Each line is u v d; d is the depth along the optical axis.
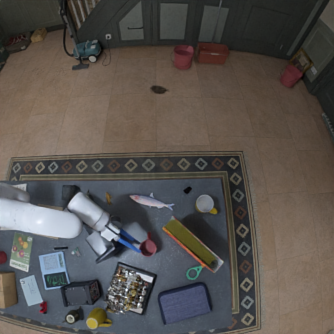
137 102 2.192
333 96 2.082
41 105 2.169
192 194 0.997
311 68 2.319
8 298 0.660
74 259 0.841
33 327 1.201
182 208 0.968
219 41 2.573
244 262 1.546
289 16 1.988
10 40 2.726
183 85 2.326
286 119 2.204
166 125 2.075
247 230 1.662
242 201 1.770
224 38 2.509
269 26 2.207
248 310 1.367
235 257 1.565
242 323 1.319
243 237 1.636
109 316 0.741
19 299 0.722
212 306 0.777
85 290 0.680
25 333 1.166
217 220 0.948
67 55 2.586
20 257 0.813
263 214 1.728
